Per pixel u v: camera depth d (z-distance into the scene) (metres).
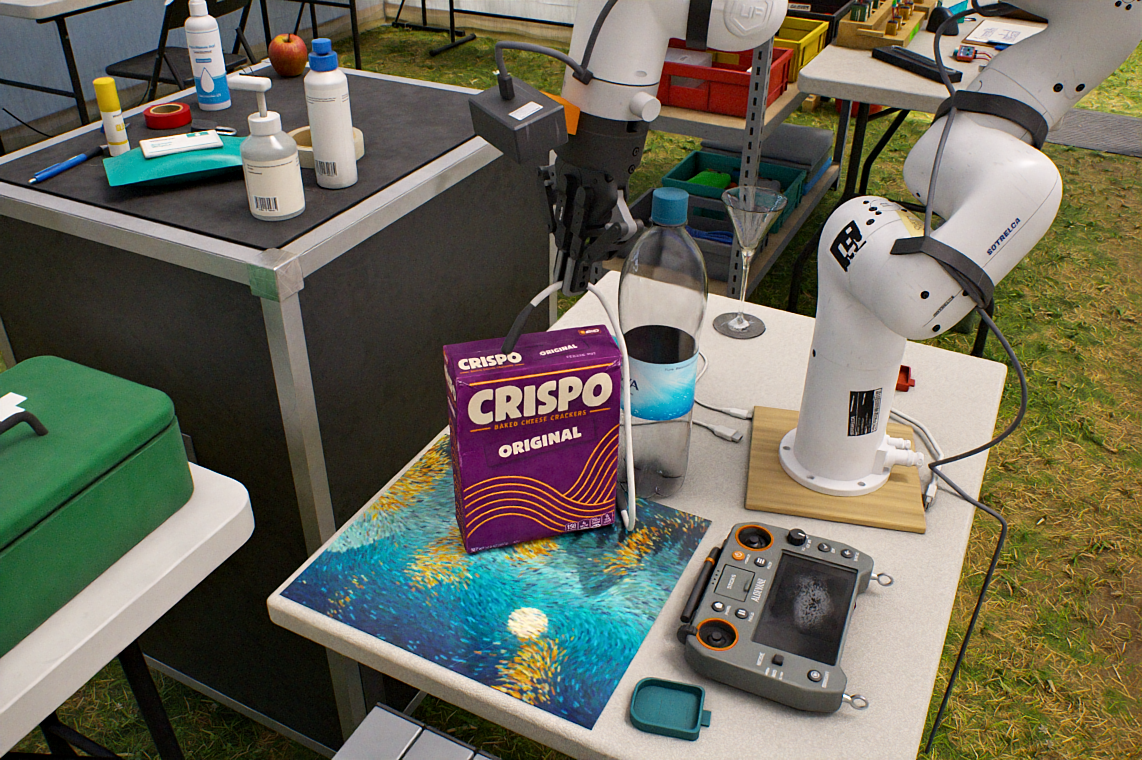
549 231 0.860
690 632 0.854
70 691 0.858
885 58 2.424
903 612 0.927
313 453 1.116
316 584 0.948
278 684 1.420
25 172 1.189
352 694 1.343
